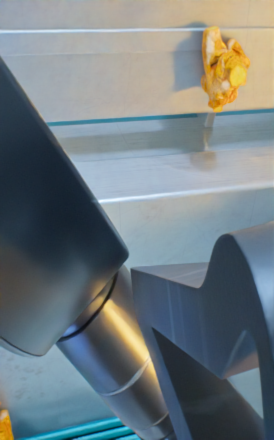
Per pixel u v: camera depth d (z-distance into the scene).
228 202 0.389
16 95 0.078
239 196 0.388
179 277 0.087
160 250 0.400
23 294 0.089
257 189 0.389
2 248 0.083
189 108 0.398
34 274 0.089
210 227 0.400
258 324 0.052
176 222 0.386
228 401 0.093
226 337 0.063
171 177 0.380
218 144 0.430
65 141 0.406
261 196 0.395
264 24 0.373
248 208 0.399
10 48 0.328
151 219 0.377
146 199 0.364
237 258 0.055
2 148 0.079
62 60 0.346
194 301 0.074
